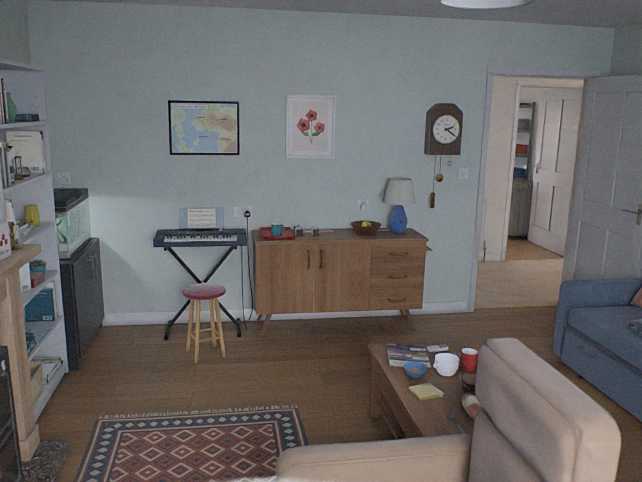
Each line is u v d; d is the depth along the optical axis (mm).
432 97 4487
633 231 4157
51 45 3975
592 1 3545
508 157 6398
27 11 3902
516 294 5457
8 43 3557
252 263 4558
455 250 4810
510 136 6346
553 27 4514
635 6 3653
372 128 4467
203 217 4373
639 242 4096
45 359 3530
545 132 7302
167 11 4046
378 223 4465
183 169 4310
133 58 4080
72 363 3694
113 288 4428
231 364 3846
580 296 3794
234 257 4524
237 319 4583
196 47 4131
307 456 1821
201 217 4371
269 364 3859
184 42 4110
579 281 3821
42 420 3100
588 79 4645
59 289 3537
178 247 4436
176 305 4537
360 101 4405
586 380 3706
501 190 6474
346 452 1844
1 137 3289
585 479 1263
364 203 4584
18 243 2901
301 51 4253
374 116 4449
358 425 3131
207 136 4274
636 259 4130
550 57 4565
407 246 4276
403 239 4246
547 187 7281
